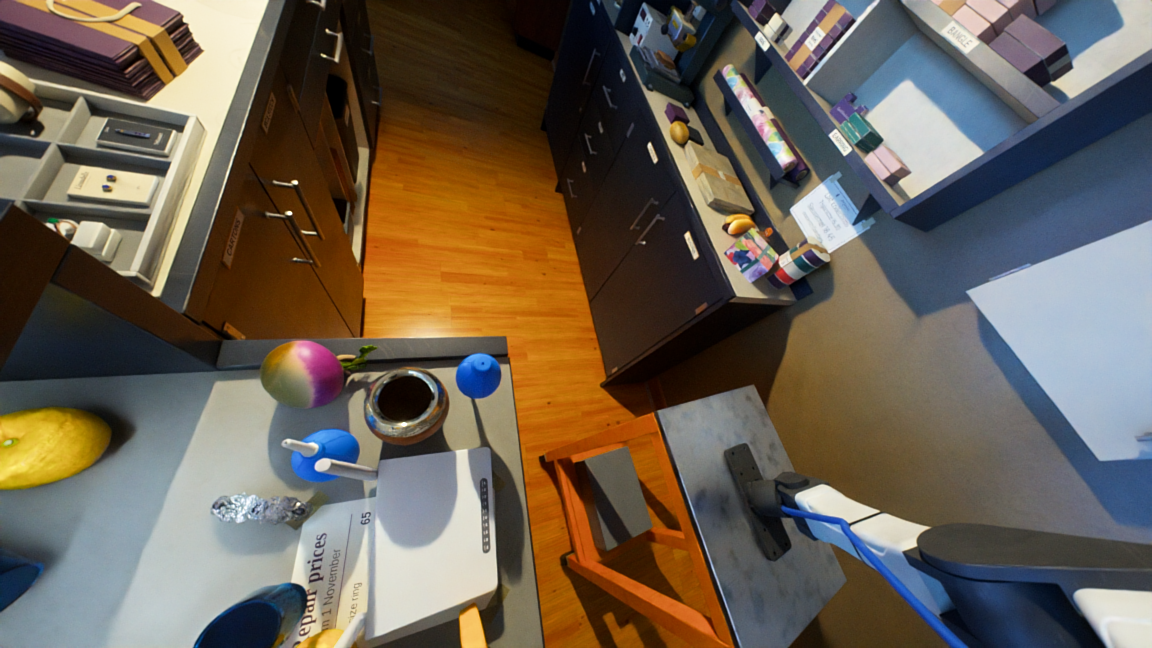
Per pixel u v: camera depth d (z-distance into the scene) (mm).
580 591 1140
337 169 1089
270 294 530
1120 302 468
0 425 243
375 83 1561
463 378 341
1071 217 553
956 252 677
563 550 1174
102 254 309
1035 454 594
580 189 1698
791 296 967
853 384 854
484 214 1719
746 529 542
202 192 385
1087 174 538
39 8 352
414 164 1657
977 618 219
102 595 259
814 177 927
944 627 221
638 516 1035
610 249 1422
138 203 345
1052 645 195
